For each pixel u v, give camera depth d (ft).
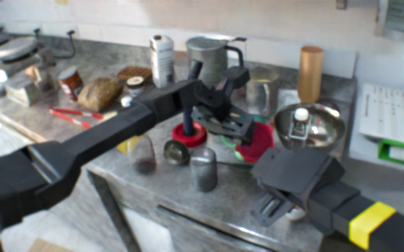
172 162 2.486
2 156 0.955
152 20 4.144
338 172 1.026
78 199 3.591
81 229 4.510
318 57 2.671
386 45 2.802
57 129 3.128
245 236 1.981
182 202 2.196
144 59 4.523
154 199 2.329
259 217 1.511
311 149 1.097
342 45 3.053
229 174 2.432
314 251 1.744
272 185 1.110
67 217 4.579
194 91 1.569
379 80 3.033
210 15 3.659
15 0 5.720
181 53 4.107
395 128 2.324
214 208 2.131
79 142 1.118
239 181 2.356
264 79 3.237
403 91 2.851
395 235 0.659
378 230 0.700
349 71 3.022
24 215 0.816
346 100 3.279
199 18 3.759
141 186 2.355
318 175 0.996
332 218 0.848
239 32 3.594
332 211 0.842
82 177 3.041
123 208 3.370
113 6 4.363
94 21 4.752
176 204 2.194
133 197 2.994
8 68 4.139
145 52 4.434
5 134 4.031
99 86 3.350
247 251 1.993
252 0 3.290
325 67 3.140
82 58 5.038
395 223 0.702
